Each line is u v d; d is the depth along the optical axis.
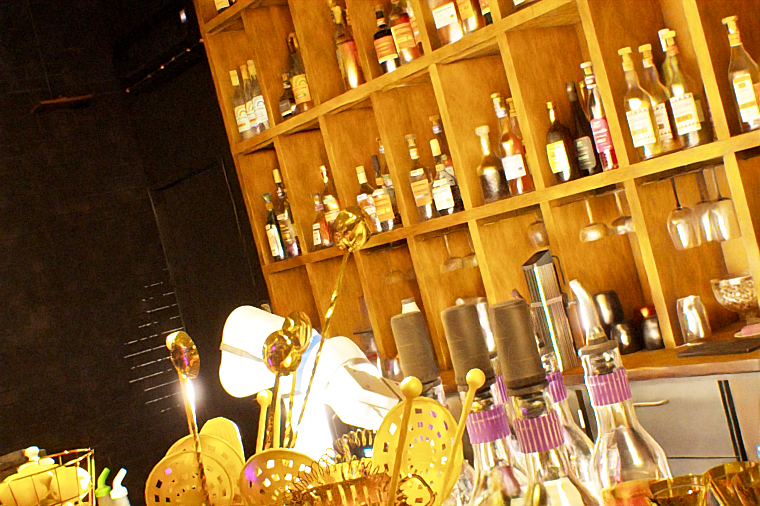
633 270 3.539
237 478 0.808
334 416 4.143
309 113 4.221
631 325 3.207
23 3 5.960
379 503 0.672
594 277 3.423
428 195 3.850
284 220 4.570
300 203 4.453
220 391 6.249
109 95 6.191
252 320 1.881
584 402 3.130
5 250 5.715
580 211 3.426
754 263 2.819
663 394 2.895
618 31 3.125
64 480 1.761
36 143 5.896
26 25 5.951
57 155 5.958
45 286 5.818
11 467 1.875
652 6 3.238
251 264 5.544
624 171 3.085
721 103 2.795
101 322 5.978
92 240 6.013
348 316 4.517
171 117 5.873
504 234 3.690
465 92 3.673
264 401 0.793
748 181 2.817
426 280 3.903
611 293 3.250
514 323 0.696
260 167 4.767
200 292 6.182
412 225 3.876
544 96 3.401
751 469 0.683
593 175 3.178
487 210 3.559
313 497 0.679
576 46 3.525
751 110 2.757
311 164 4.512
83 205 6.009
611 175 3.125
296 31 4.177
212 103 5.507
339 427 4.167
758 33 2.945
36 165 5.879
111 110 6.188
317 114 4.181
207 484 0.789
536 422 0.695
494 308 0.700
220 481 0.803
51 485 1.767
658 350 3.128
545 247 3.799
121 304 6.063
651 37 3.214
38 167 5.887
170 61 5.374
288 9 4.552
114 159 6.158
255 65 4.449
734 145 2.786
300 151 4.488
